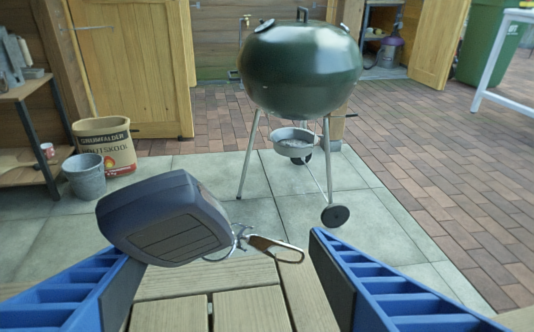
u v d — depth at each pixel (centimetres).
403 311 8.7
